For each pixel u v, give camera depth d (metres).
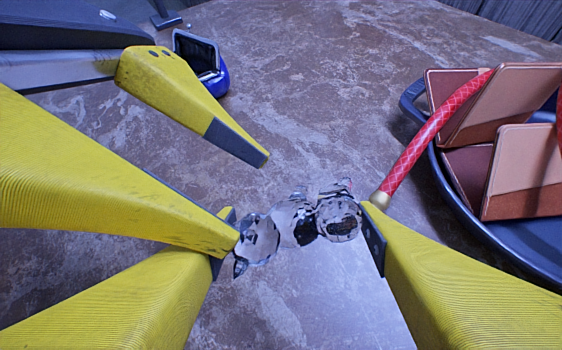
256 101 0.373
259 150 0.117
